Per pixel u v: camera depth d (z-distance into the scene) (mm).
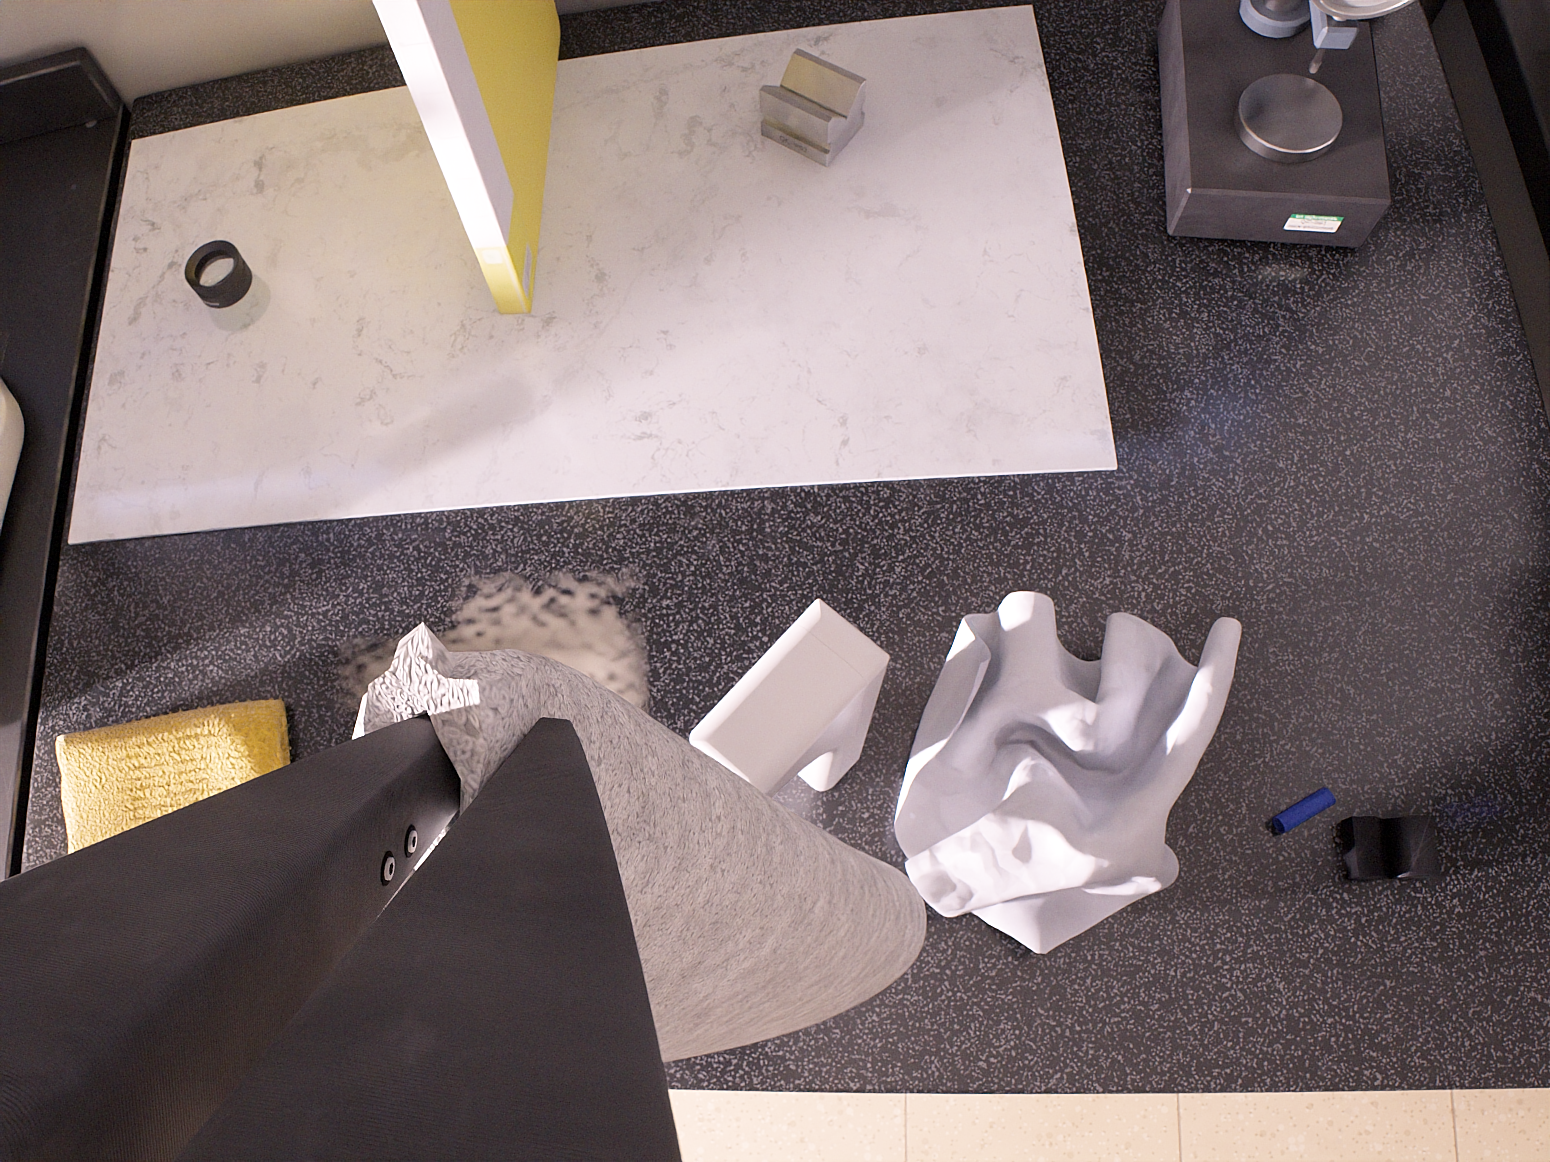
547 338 711
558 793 116
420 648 139
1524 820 510
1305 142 562
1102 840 498
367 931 85
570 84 754
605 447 683
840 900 350
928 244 660
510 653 147
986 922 571
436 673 137
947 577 617
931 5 702
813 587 635
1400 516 558
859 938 398
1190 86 597
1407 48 612
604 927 86
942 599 615
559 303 714
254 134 815
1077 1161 1215
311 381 748
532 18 686
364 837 112
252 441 749
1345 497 568
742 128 712
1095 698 554
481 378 716
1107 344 622
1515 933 500
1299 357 591
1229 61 594
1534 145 589
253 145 813
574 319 709
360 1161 57
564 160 740
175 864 95
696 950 258
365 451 725
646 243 709
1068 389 619
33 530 784
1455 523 550
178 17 794
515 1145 59
